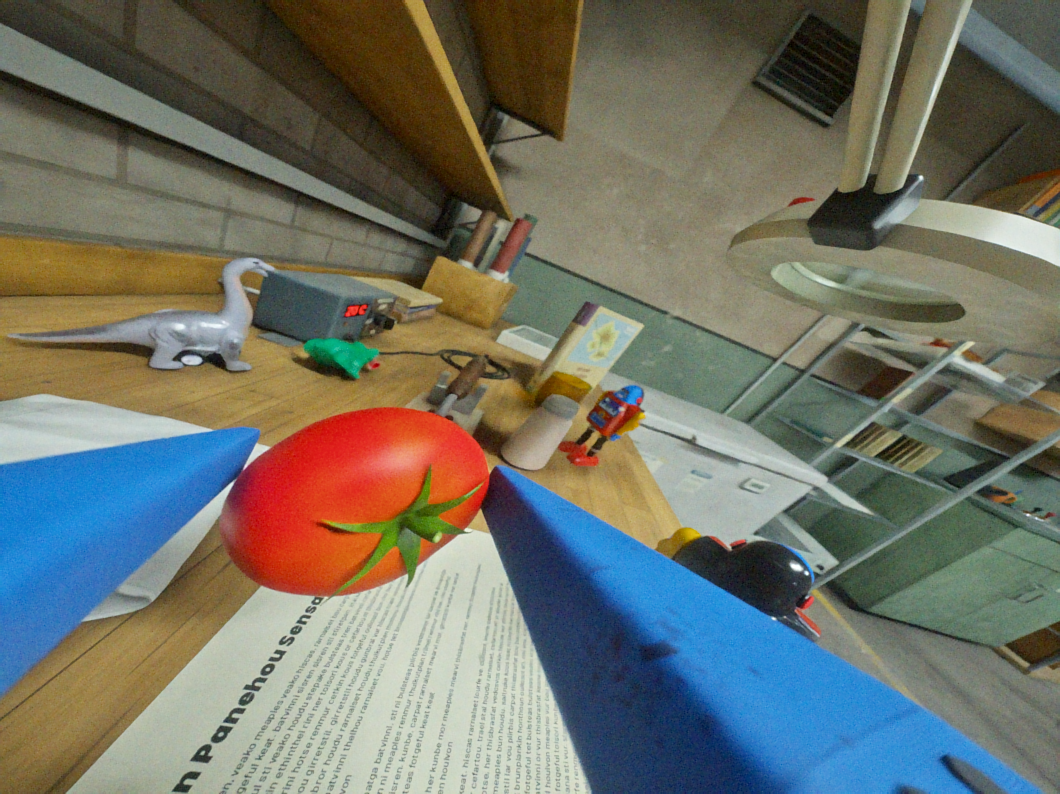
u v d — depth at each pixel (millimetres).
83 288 350
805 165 1244
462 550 234
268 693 133
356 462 65
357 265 843
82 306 336
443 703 151
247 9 360
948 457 1871
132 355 295
